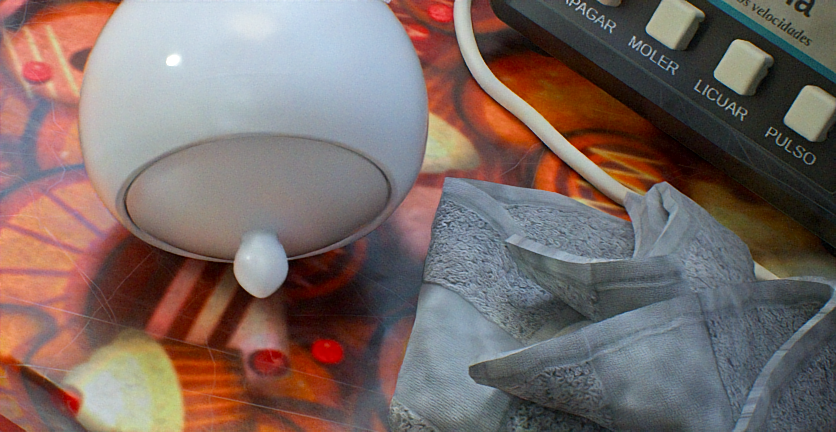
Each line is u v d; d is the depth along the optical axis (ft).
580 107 2.853
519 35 2.929
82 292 2.530
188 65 2.333
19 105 2.713
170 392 2.452
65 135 2.690
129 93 2.361
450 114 2.810
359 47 2.367
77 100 2.733
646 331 2.320
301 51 2.335
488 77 2.837
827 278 2.539
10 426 2.611
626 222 2.659
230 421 2.437
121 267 2.563
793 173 2.660
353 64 2.355
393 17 2.449
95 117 2.403
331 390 2.486
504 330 2.420
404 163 2.421
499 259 2.479
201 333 2.514
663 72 2.729
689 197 2.772
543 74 2.885
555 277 2.393
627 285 2.343
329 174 2.376
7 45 2.780
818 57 2.646
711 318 2.365
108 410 2.423
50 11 2.832
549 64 2.899
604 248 2.585
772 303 2.527
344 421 2.459
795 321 2.542
